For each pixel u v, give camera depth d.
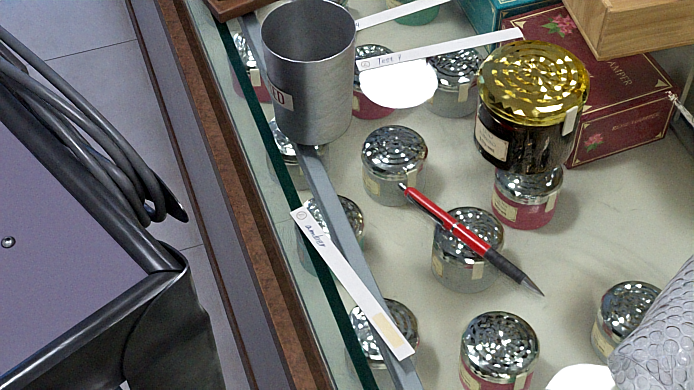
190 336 0.506
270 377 1.227
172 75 1.465
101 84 2.084
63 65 2.123
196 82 1.171
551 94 0.714
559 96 0.714
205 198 1.504
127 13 2.230
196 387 0.542
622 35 0.822
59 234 0.500
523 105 0.710
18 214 0.509
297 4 0.756
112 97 2.059
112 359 0.477
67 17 2.225
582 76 0.728
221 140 1.110
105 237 0.498
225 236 1.317
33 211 0.510
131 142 1.976
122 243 0.492
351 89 0.765
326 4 0.754
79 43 2.168
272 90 0.755
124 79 2.093
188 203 1.872
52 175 0.525
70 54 2.146
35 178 0.524
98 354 0.466
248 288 1.184
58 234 0.500
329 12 0.758
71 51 2.152
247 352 1.532
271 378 1.216
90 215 0.507
